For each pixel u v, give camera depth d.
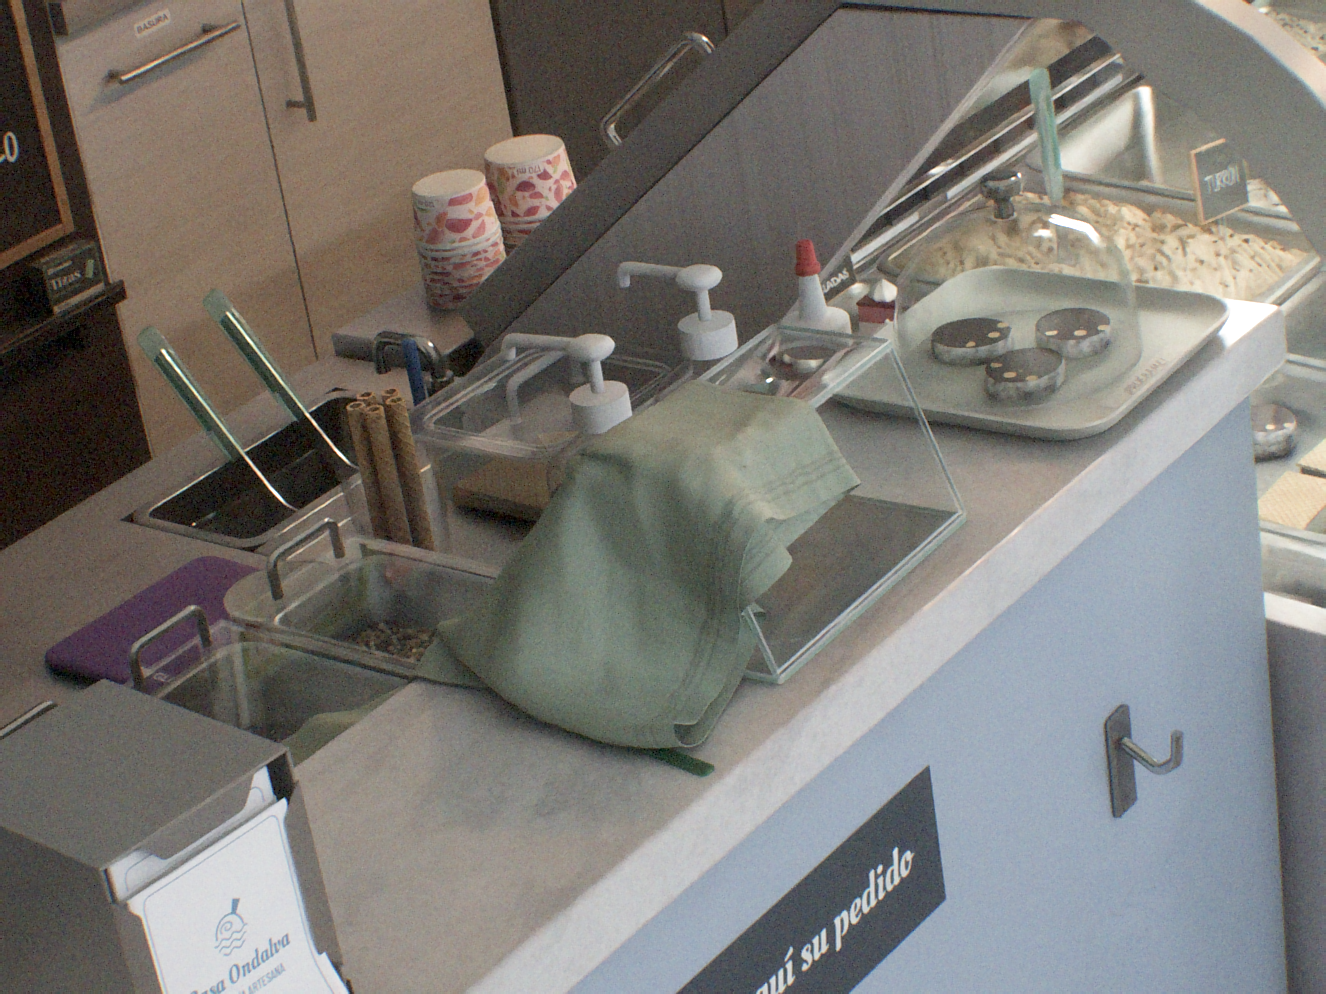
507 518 2.153
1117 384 1.811
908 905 1.696
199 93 3.712
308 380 2.433
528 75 4.196
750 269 2.169
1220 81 1.857
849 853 1.638
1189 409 1.806
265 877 1.273
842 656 1.578
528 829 1.473
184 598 2.090
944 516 1.692
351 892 1.445
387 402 2.038
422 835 1.482
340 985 1.306
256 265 3.838
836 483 1.596
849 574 1.657
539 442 2.114
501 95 4.156
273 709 1.816
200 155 3.730
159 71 3.654
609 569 1.575
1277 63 1.826
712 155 2.144
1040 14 1.917
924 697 1.675
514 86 4.178
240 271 3.817
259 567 2.143
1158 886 1.941
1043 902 1.822
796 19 2.049
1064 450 1.752
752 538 1.534
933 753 1.692
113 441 3.683
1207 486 1.906
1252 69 1.839
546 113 4.239
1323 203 1.849
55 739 1.305
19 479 3.573
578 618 1.571
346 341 2.466
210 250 3.770
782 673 1.571
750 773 1.499
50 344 3.578
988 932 1.774
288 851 1.281
